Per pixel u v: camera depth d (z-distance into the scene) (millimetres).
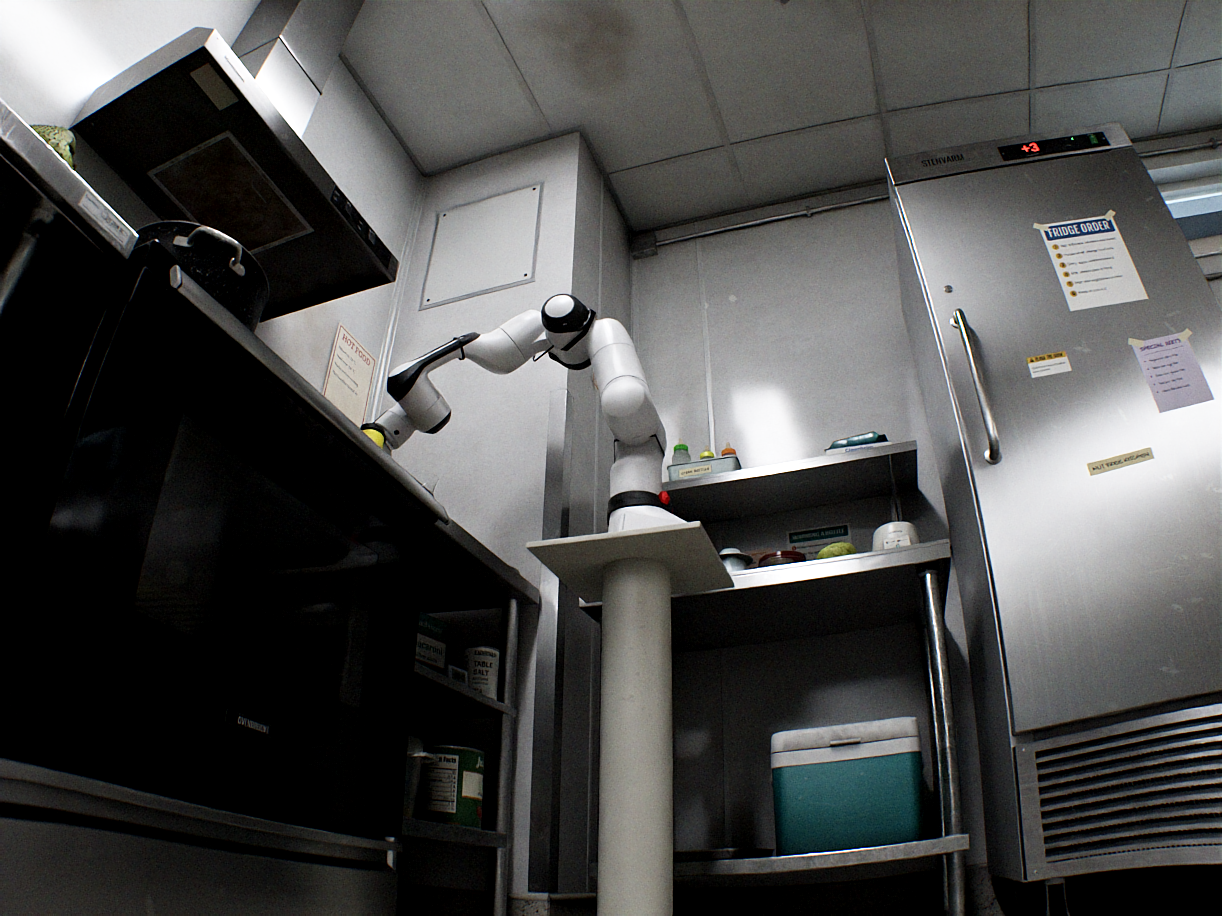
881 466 2263
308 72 2001
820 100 2745
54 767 690
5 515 762
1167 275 1619
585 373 2477
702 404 2833
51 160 800
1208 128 2605
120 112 1443
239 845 884
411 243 2898
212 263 1090
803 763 1679
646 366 3003
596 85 2732
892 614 2114
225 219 1742
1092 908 1572
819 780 1649
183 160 1577
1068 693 1287
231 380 1046
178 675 852
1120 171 1810
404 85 2717
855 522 2416
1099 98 2574
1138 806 1139
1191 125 2610
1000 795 1479
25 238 826
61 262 936
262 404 1103
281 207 1719
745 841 2034
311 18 2033
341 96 2579
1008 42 2431
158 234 1074
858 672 2178
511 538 2102
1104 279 1682
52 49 1404
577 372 2408
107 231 886
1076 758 1238
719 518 2559
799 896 1892
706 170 3062
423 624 1772
